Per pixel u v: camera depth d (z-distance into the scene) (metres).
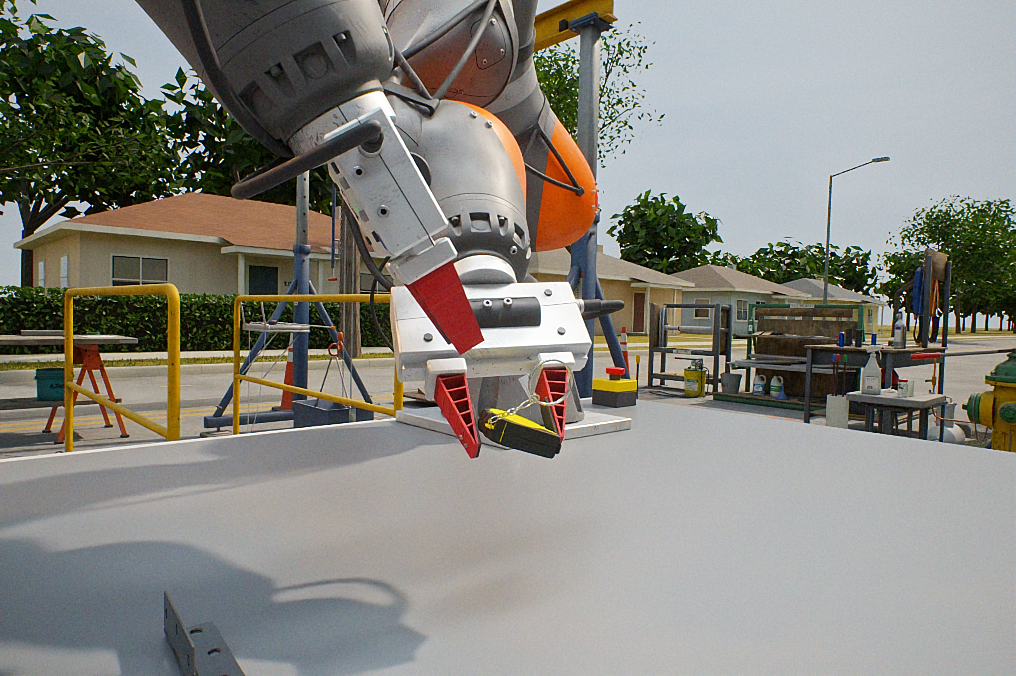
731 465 0.836
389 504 0.628
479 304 0.448
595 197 1.028
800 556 0.518
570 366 0.443
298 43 0.307
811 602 0.434
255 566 0.469
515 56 0.652
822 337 7.717
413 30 0.568
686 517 0.612
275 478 0.712
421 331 0.438
